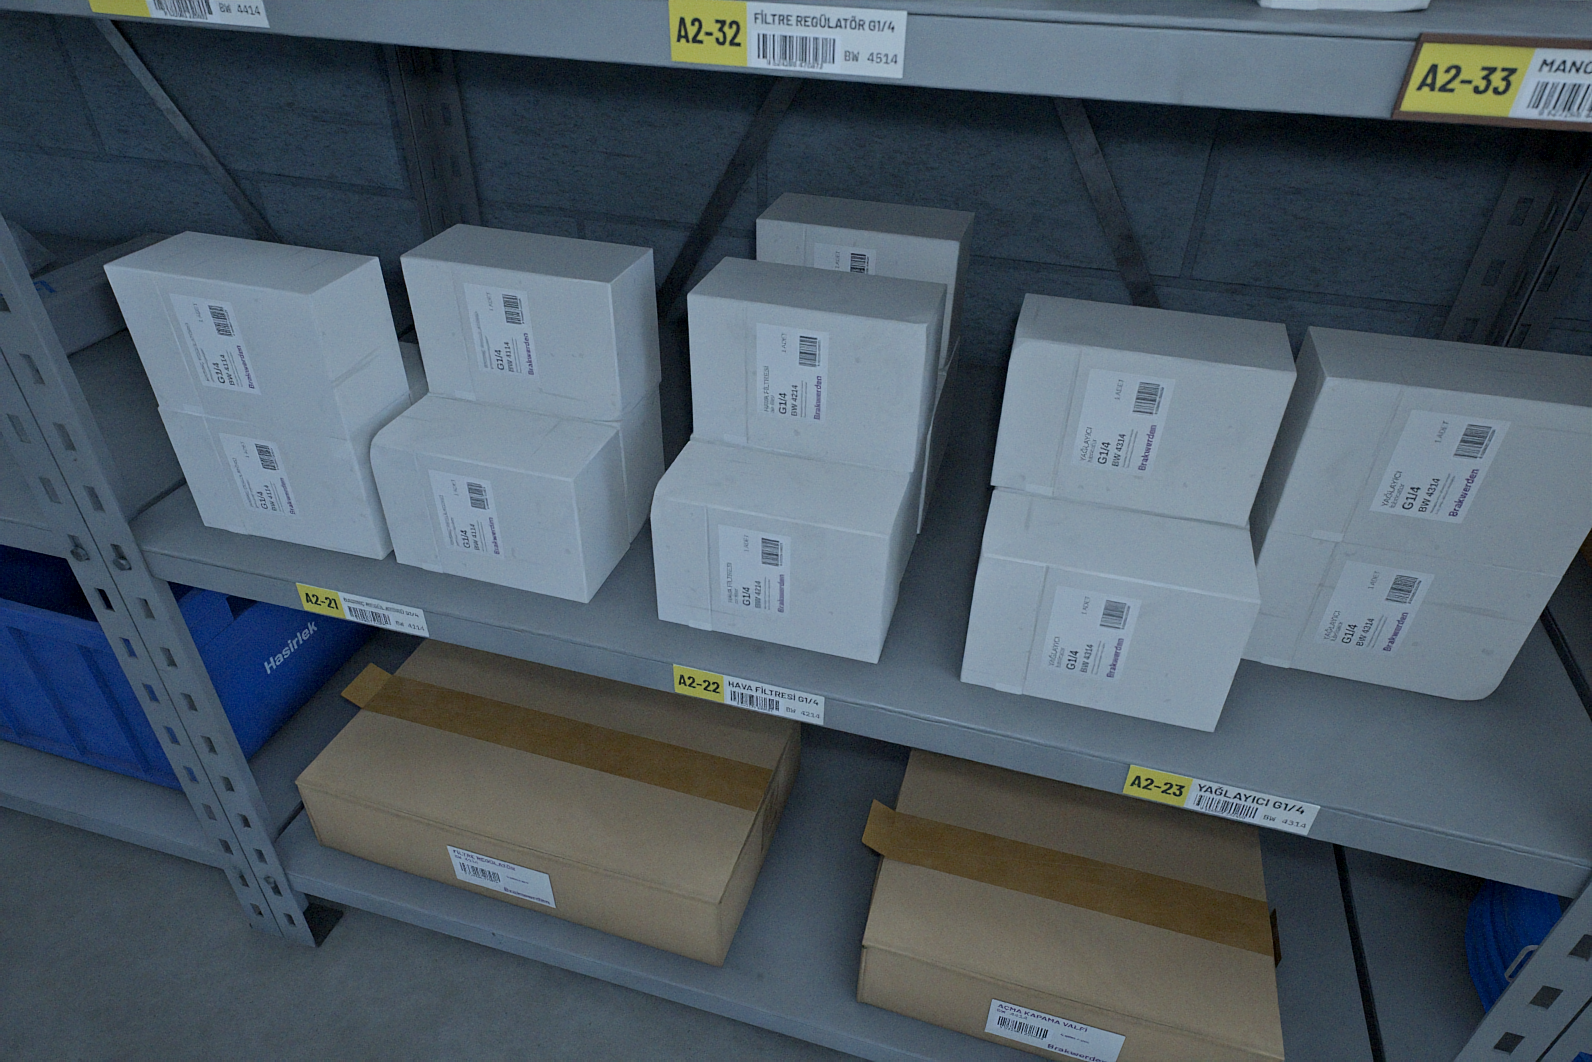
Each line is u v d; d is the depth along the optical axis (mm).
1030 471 613
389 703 994
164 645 787
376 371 676
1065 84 392
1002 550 572
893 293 620
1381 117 369
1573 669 653
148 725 974
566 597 685
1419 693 624
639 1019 959
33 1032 946
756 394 640
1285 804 561
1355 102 369
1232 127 829
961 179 912
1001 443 609
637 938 886
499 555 681
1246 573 557
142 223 1213
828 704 620
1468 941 899
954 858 860
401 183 1081
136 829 988
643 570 714
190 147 1132
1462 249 832
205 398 677
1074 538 582
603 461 665
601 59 438
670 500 610
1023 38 387
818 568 607
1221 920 816
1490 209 811
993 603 585
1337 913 929
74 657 944
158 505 772
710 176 978
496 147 1026
